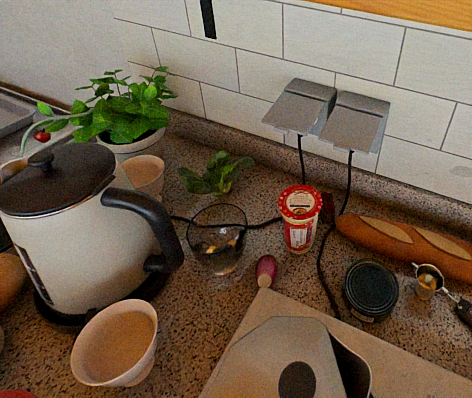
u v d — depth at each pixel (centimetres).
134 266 44.3
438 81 48.5
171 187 65.1
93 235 38.4
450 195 58.8
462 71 46.4
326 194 62.6
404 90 51.3
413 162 58.0
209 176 61.1
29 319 44.3
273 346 21.5
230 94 66.1
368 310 45.7
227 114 69.6
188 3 58.1
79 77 84.7
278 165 70.3
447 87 48.5
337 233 59.1
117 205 37.8
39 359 40.8
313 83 56.3
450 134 52.4
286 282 51.1
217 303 47.8
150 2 61.3
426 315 48.6
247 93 64.2
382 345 38.4
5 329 43.1
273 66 58.4
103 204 38.2
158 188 57.9
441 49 45.9
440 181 58.0
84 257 38.6
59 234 36.0
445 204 58.7
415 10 24.1
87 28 73.3
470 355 44.7
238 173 69.6
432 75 48.4
